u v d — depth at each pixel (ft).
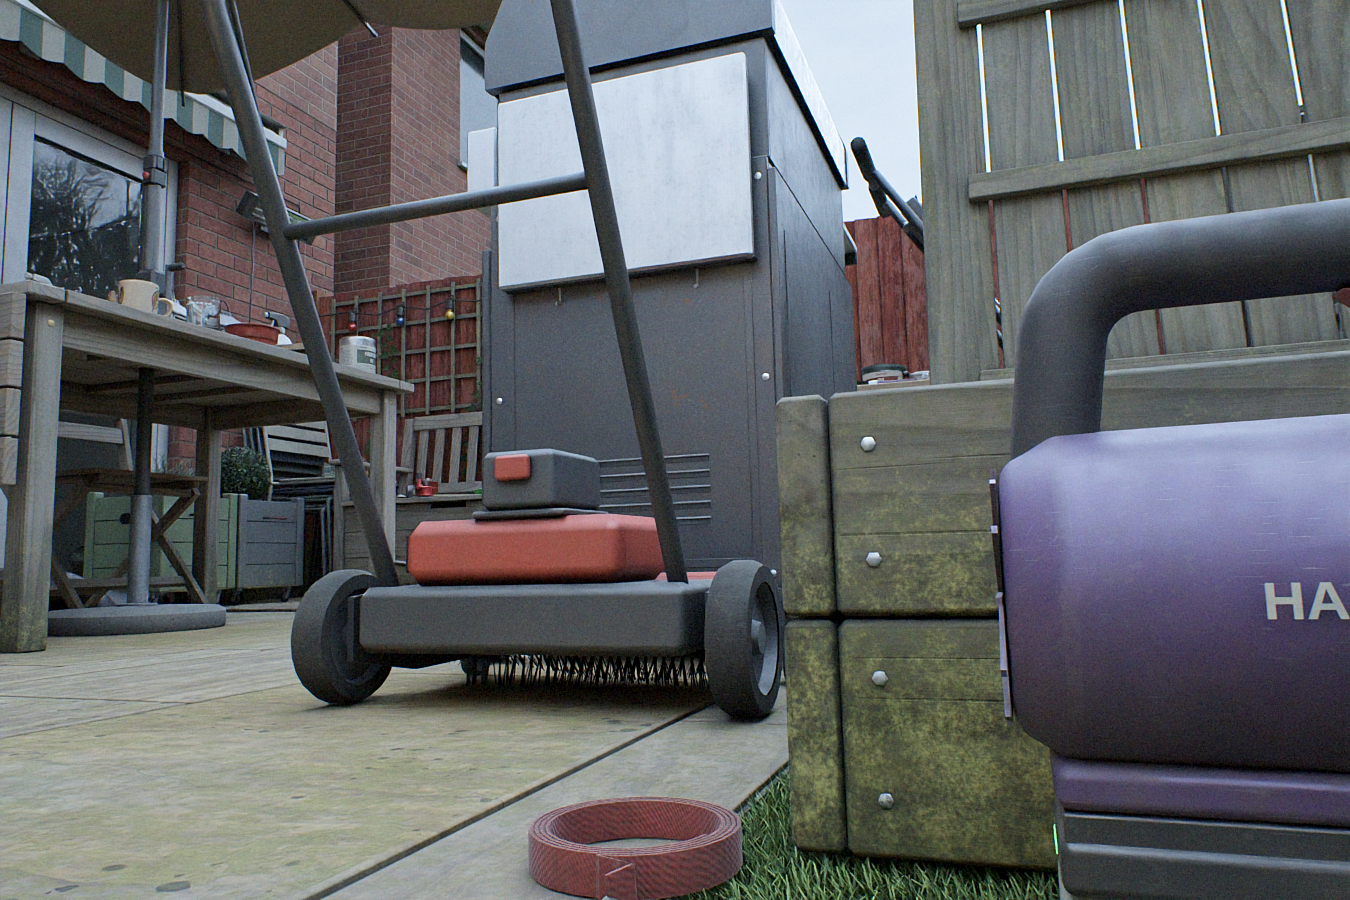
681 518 4.409
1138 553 1.008
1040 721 1.099
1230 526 0.989
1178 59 4.944
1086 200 4.909
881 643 1.599
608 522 3.154
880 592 1.608
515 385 4.796
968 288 4.999
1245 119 4.742
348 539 14.281
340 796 2.111
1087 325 1.189
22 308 6.207
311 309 3.145
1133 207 4.815
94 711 3.510
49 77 12.915
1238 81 4.805
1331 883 0.983
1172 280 1.164
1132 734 1.040
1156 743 1.043
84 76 12.667
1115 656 1.007
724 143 4.418
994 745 1.522
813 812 1.609
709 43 4.637
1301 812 1.001
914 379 11.624
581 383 4.668
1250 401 1.447
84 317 6.816
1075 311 1.191
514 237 4.762
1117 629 1.005
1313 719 0.966
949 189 5.189
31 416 6.345
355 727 3.014
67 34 12.463
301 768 2.417
